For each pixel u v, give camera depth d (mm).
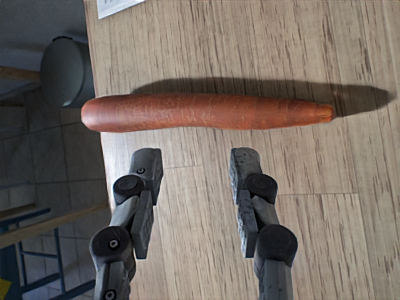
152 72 211
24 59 1307
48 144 1768
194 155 197
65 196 1709
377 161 144
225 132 185
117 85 229
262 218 104
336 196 154
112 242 92
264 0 168
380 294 146
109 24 230
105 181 1537
